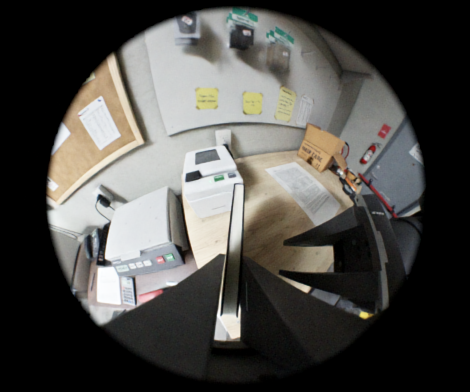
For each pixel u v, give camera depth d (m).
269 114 0.400
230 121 0.370
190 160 0.276
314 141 0.475
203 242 0.265
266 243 0.267
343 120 0.643
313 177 0.487
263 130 0.490
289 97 0.333
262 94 0.299
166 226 0.267
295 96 0.330
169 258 0.243
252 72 0.205
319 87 0.278
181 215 0.449
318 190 0.418
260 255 0.245
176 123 0.276
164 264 0.236
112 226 0.221
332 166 0.638
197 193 0.215
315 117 0.493
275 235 0.283
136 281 0.214
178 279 0.278
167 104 0.204
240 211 0.104
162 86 0.145
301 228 0.293
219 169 0.250
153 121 0.229
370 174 0.627
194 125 0.319
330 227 0.062
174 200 0.418
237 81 0.228
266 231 0.292
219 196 0.250
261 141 0.549
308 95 0.330
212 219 0.315
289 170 0.510
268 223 0.310
